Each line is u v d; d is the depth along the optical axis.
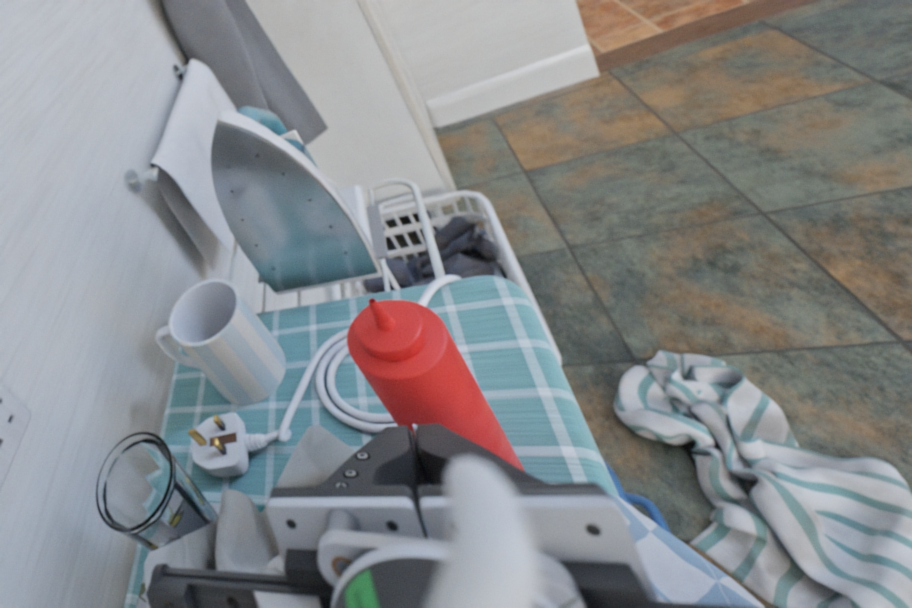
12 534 0.434
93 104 0.775
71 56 0.774
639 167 1.313
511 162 1.569
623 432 0.949
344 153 1.418
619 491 0.759
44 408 0.506
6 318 0.508
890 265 0.903
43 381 0.517
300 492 0.158
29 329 0.526
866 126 1.083
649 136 1.361
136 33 0.988
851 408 0.809
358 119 1.345
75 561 0.473
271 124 0.556
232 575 0.157
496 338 0.401
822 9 1.338
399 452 0.182
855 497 0.734
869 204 0.984
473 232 1.290
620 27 1.720
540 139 1.569
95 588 0.480
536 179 1.470
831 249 0.967
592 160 1.409
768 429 0.827
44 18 0.752
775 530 0.739
